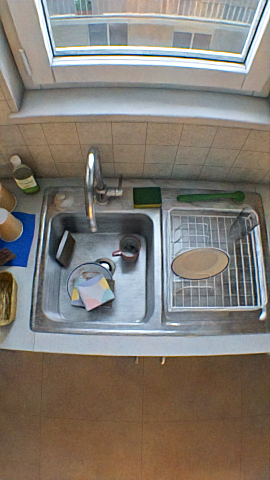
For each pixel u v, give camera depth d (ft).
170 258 3.010
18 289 3.131
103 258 3.823
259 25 1.883
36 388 5.458
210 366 5.616
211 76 2.309
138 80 2.398
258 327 3.001
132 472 4.945
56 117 2.496
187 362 5.646
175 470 4.953
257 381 5.499
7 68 2.123
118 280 3.739
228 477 4.875
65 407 5.351
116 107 2.487
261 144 2.824
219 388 5.472
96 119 2.530
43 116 2.479
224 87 2.415
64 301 3.649
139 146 2.971
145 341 2.971
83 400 5.402
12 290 2.897
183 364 5.634
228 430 5.196
